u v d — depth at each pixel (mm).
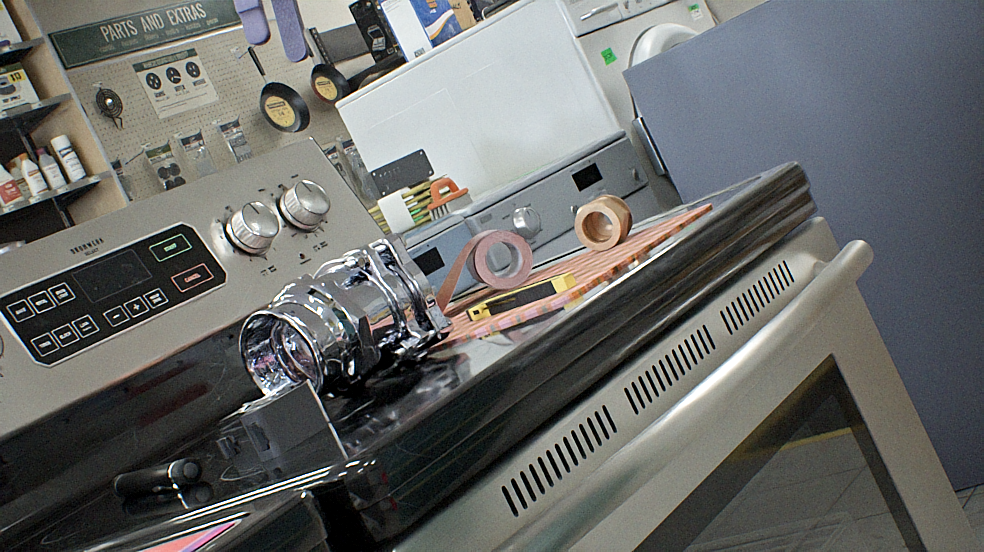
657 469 1046
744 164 3093
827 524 1523
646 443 1047
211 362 1613
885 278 3031
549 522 958
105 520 1213
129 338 1500
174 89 6713
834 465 1419
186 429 1552
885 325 3057
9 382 1387
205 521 939
